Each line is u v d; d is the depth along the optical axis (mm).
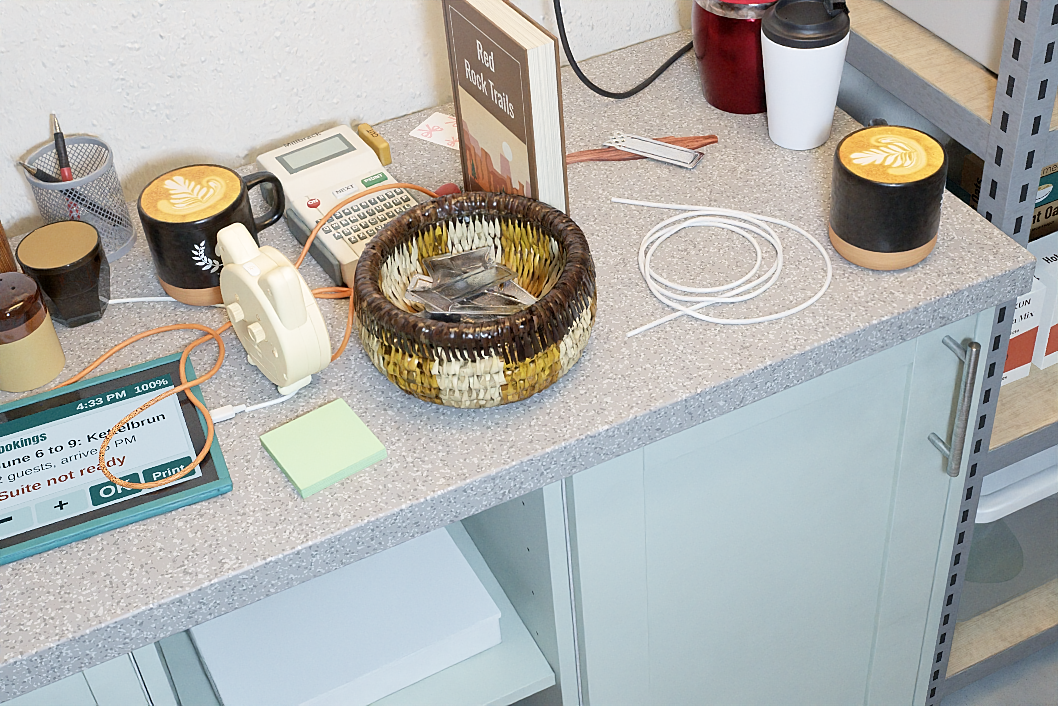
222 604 1089
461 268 1263
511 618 1514
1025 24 1281
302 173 1392
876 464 1454
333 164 1401
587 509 1280
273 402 1215
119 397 1223
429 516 1135
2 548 1100
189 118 1471
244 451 1175
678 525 1366
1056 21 1275
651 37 1671
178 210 1274
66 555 1102
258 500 1132
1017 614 1983
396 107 1573
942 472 1501
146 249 1401
